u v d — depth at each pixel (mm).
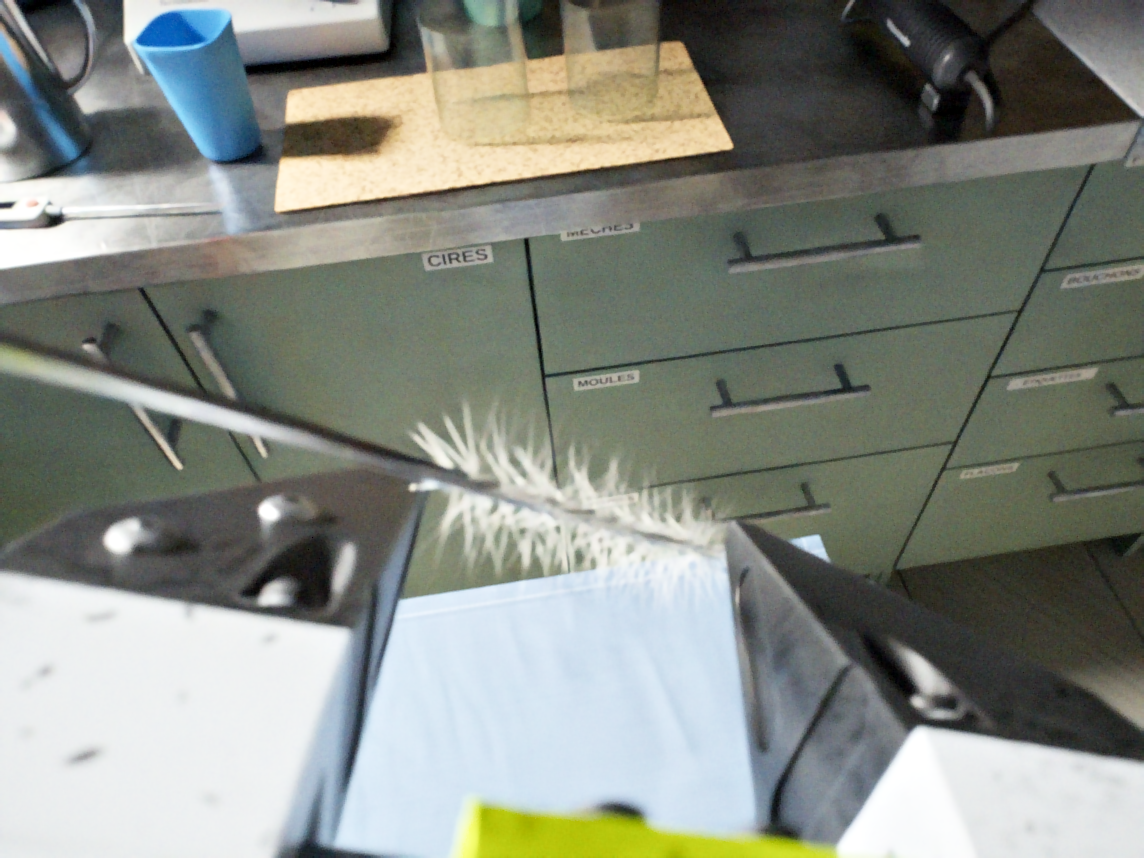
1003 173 675
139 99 751
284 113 723
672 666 423
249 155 685
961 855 63
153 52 598
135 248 616
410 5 843
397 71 760
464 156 661
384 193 635
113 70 788
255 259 637
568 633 437
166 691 59
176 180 667
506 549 1073
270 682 61
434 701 418
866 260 769
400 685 424
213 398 70
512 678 423
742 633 122
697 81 715
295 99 730
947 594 1385
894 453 1027
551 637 436
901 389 928
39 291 632
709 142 656
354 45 756
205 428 818
